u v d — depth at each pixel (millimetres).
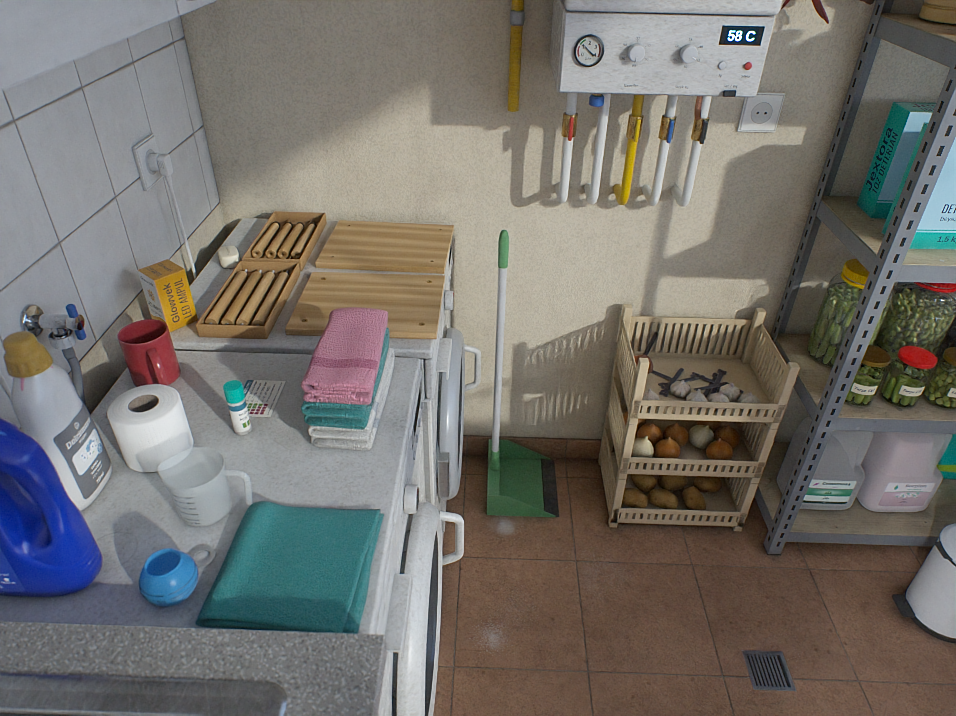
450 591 1858
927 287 1724
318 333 1342
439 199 1790
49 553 805
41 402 866
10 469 736
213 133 1705
